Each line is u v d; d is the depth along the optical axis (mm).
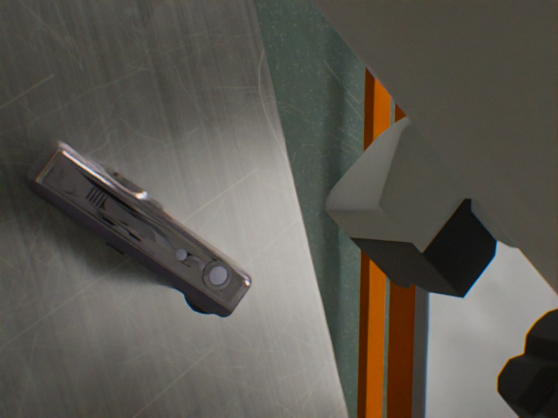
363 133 1376
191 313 324
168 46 309
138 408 318
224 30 318
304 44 1312
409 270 84
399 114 488
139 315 314
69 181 244
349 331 1402
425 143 55
